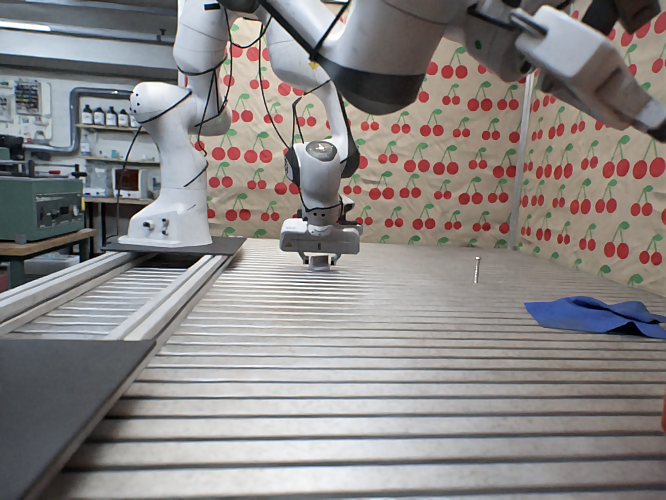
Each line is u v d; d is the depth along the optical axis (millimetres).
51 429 293
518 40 347
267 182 1613
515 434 409
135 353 424
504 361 579
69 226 2019
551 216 1498
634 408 469
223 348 568
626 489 345
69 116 4518
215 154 1578
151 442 370
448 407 448
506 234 1749
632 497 328
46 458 264
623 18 390
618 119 416
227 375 491
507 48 406
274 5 482
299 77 947
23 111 4434
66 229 1992
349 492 318
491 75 1647
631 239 1139
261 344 592
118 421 388
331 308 782
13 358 397
